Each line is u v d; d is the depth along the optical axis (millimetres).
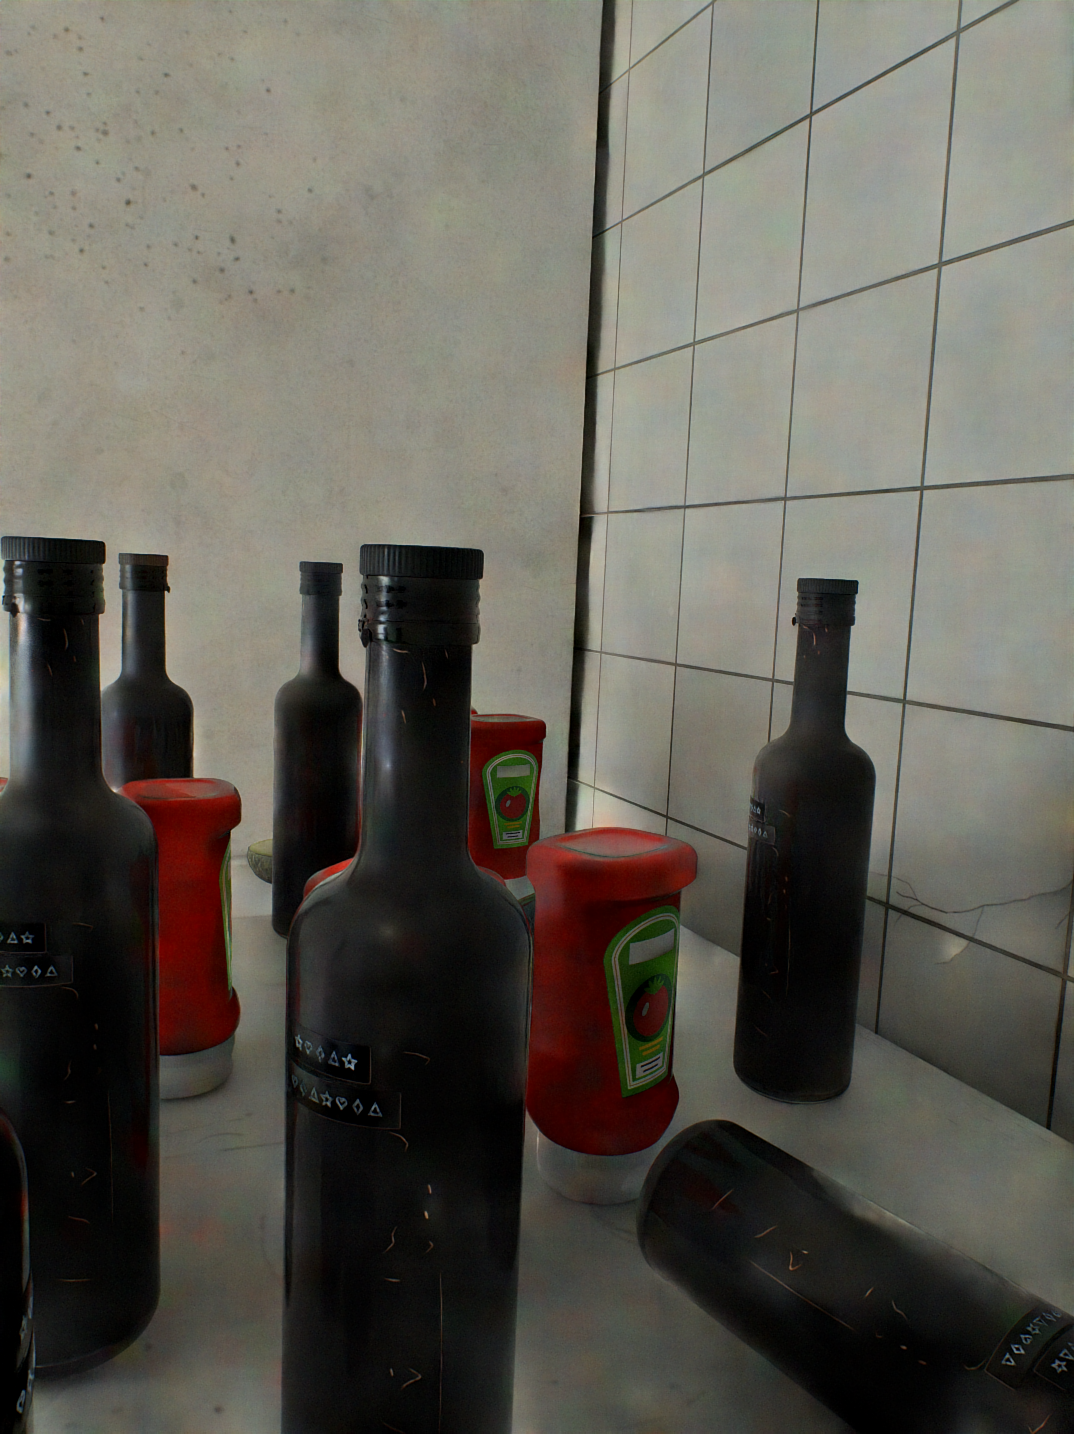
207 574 1008
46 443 936
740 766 939
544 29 1080
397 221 1042
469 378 1093
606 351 1145
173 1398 340
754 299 912
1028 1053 670
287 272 1004
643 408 1078
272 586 1035
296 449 1029
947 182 719
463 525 1111
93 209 928
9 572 325
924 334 740
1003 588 683
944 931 731
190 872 509
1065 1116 646
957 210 711
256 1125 512
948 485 723
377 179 1029
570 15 1090
